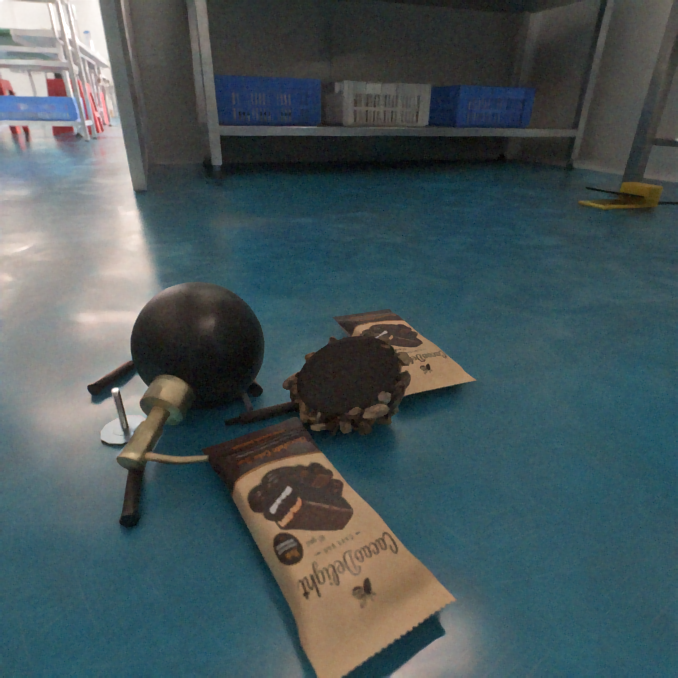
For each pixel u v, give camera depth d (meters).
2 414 0.383
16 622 0.229
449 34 2.335
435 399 0.413
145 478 0.319
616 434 0.372
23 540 0.272
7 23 11.005
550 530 0.285
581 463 0.340
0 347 0.489
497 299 0.640
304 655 0.217
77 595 0.242
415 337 0.475
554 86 2.410
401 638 0.225
